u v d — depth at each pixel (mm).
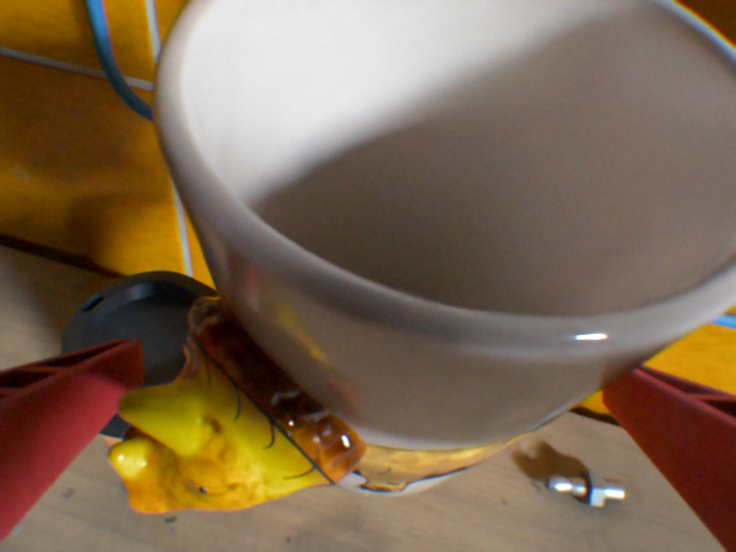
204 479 79
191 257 392
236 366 70
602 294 95
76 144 352
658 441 79
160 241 390
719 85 74
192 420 76
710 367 324
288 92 97
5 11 302
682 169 80
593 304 97
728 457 64
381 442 79
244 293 58
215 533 269
